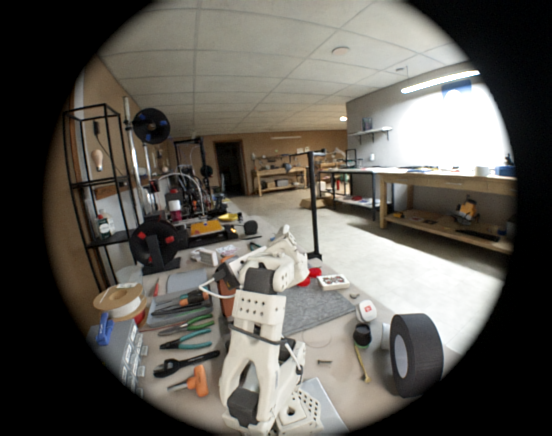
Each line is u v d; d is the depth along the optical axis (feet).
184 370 1.291
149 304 2.061
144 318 1.826
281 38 5.905
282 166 27.112
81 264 3.138
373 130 11.741
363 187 14.382
